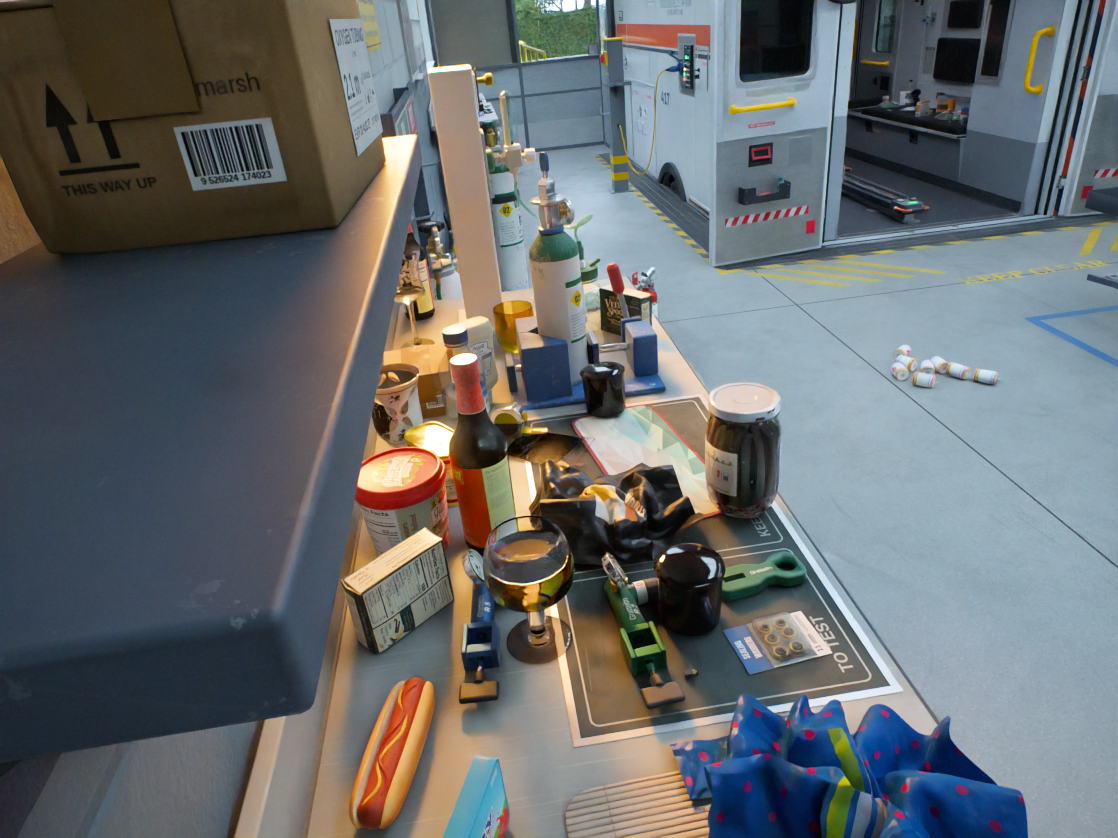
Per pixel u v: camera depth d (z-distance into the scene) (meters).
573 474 0.982
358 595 0.754
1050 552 2.162
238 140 0.355
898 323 3.682
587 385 1.185
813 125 4.428
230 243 0.371
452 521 0.998
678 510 0.927
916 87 6.920
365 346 0.248
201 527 0.154
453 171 1.432
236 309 0.278
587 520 0.874
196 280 0.318
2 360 0.252
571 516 0.882
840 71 4.493
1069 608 1.969
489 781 0.567
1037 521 2.287
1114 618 1.926
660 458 1.083
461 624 0.826
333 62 0.404
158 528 0.155
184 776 0.502
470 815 0.543
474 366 0.824
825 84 4.337
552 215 1.181
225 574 0.140
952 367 3.129
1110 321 3.487
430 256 1.823
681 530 0.907
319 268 0.317
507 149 1.470
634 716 0.699
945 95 6.480
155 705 0.134
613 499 0.903
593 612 0.824
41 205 0.363
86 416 0.207
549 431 1.187
